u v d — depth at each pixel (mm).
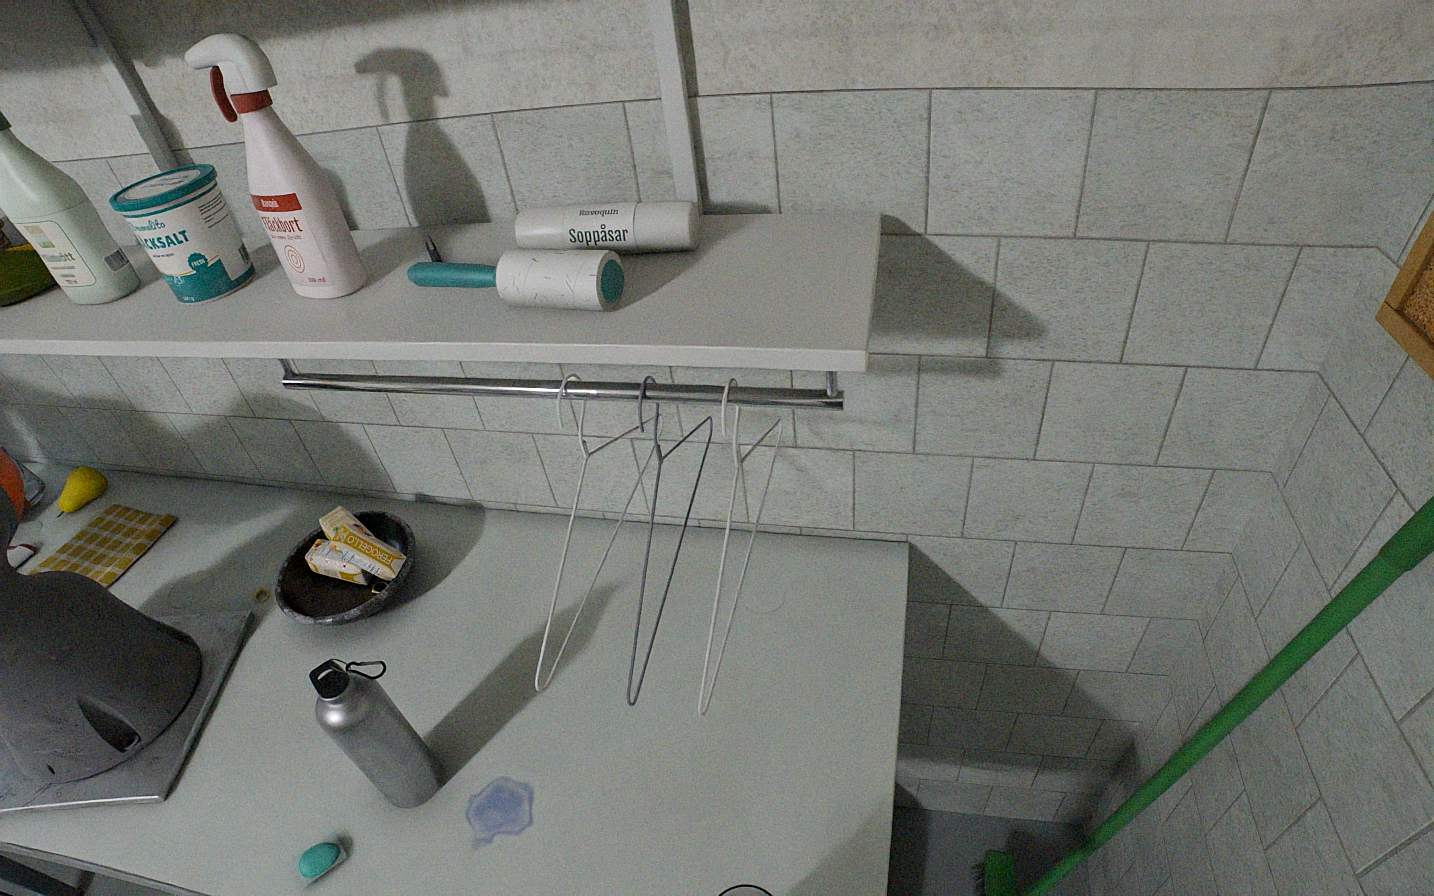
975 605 1129
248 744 908
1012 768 1427
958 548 1058
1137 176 683
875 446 970
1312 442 769
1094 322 792
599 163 798
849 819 770
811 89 706
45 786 870
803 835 763
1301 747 745
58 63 850
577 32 714
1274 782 792
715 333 604
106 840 822
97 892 1630
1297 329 740
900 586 1006
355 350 673
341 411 1151
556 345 620
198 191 731
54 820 848
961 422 917
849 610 986
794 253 698
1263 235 688
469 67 758
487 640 1010
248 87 619
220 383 1175
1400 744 603
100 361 1212
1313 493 761
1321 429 752
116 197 726
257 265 853
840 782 804
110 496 1360
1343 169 633
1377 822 624
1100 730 1284
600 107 756
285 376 759
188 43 798
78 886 1646
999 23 630
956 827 1570
